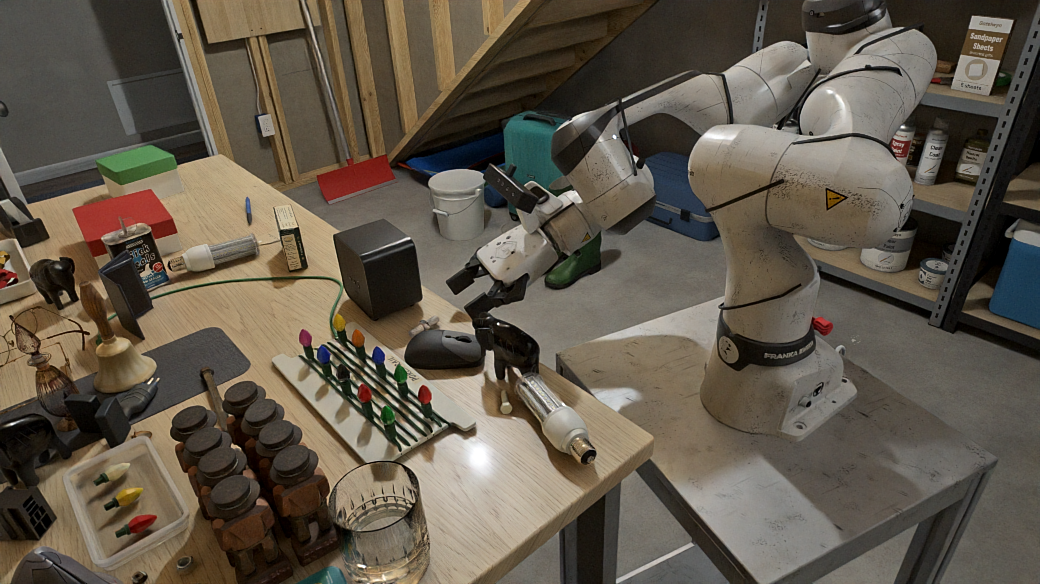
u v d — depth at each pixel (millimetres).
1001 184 2104
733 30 3098
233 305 1115
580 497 738
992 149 2087
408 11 3370
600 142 910
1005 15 2309
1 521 697
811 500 784
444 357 929
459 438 823
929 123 2621
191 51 3236
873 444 856
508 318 2608
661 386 971
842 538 738
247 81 3550
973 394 2123
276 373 951
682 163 3325
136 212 1295
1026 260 2174
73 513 747
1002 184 2102
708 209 809
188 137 4617
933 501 800
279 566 657
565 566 1325
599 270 2891
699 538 790
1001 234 2563
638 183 926
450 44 3185
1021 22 2283
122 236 1123
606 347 1058
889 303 2586
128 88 4270
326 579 635
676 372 997
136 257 1133
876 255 2583
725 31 3131
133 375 936
